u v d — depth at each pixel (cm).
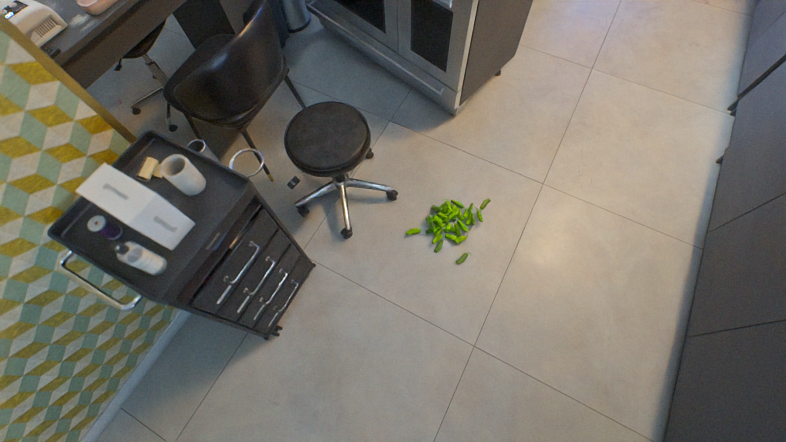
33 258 96.1
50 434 125.2
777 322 111.5
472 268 171.0
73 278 88.2
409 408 147.6
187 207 96.9
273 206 187.2
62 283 106.1
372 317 162.9
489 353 155.5
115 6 138.4
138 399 151.5
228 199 97.6
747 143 168.4
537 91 214.3
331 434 144.5
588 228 177.9
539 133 201.8
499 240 176.5
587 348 155.3
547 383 150.1
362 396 149.9
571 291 165.5
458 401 148.2
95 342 125.7
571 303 163.3
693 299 162.2
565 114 206.8
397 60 198.0
